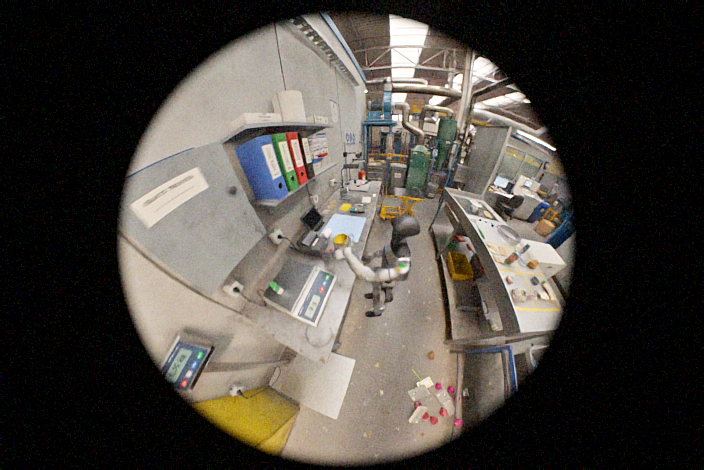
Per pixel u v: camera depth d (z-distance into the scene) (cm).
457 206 127.5
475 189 228.0
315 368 89.1
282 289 60.3
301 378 81.3
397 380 80.1
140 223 10.6
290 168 57.4
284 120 53.0
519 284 52.1
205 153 22.0
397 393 71.0
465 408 42.8
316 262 88.3
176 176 16.7
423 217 265.7
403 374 83.4
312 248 86.1
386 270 55.1
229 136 33.2
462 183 286.0
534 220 204.6
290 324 57.7
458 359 72.9
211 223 29.3
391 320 126.5
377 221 264.7
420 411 50.8
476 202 142.1
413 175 289.9
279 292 58.6
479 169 206.0
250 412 35.2
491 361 65.0
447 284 130.7
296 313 55.1
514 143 152.7
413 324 119.1
